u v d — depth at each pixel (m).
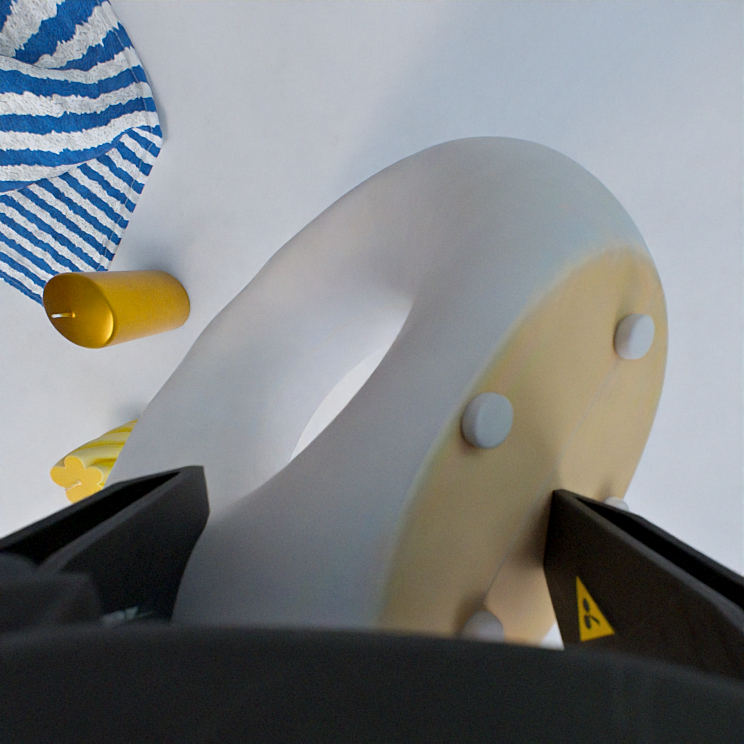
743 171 0.335
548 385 0.082
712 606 0.053
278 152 0.392
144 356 0.501
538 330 0.077
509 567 0.086
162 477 0.083
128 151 0.418
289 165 0.394
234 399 0.194
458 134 0.357
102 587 0.059
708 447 0.402
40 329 0.517
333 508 0.070
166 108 0.401
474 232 0.091
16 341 0.530
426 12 0.339
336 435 0.079
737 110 0.327
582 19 0.325
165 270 0.457
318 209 0.401
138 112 0.389
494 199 0.094
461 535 0.076
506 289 0.076
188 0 0.373
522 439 0.081
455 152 0.128
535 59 0.334
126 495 0.078
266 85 0.377
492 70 0.340
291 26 0.360
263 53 0.370
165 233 0.442
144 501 0.069
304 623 0.069
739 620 0.052
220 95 0.387
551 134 0.345
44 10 0.398
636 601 0.064
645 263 0.095
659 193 0.345
